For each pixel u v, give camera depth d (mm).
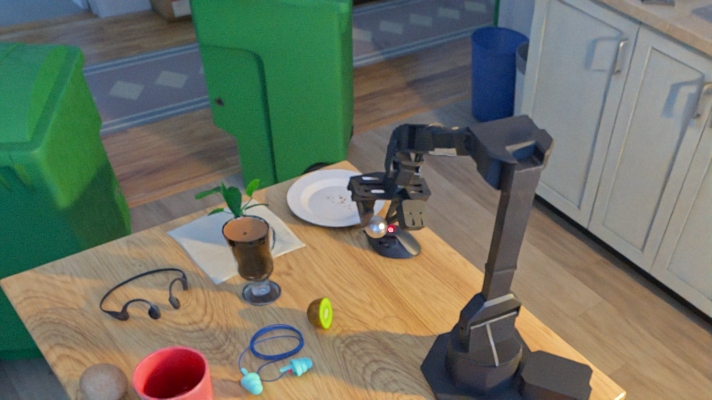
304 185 1397
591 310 2368
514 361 1055
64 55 1630
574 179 2443
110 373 975
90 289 1159
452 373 1086
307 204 1373
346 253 1293
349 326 1166
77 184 1592
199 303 1165
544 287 2422
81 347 1074
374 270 1269
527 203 829
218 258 1244
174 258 1233
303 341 1119
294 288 1214
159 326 1121
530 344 1184
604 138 2231
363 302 1209
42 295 1139
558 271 2490
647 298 2442
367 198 1108
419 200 1083
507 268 922
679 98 1950
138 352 1079
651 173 2162
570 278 2471
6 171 1420
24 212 1502
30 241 1563
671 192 2129
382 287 1240
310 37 2123
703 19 1858
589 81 2171
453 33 3757
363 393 1073
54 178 1470
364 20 3746
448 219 2629
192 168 2671
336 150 2447
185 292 1179
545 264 2509
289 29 2101
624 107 2107
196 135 2828
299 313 1174
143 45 3294
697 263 2199
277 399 1047
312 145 2426
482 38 3015
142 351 1082
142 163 2658
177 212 2482
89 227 1639
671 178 2103
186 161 2698
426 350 1148
